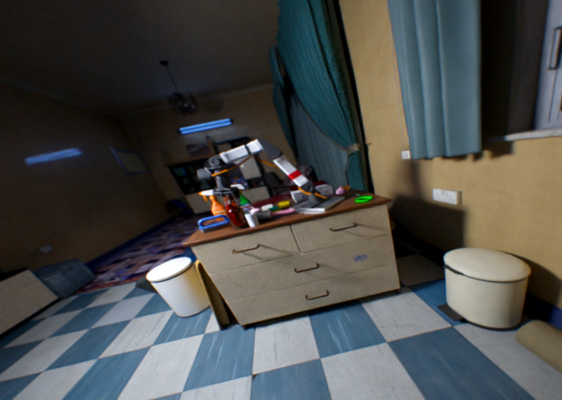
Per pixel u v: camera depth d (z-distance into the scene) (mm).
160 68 2925
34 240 2168
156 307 1456
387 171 1539
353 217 880
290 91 3173
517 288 714
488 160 811
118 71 2791
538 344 665
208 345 1032
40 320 1608
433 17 630
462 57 625
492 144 776
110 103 3683
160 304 1483
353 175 1891
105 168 3475
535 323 705
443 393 653
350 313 1046
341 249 934
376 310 1031
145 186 4356
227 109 4463
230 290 950
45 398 927
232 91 4291
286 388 762
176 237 3253
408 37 714
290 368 833
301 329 1011
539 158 658
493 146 775
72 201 2717
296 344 935
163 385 872
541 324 698
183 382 867
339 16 1400
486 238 947
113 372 990
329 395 712
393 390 688
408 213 1478
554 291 758
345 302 1129
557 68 612
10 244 1976
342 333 942
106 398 868
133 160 4293
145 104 4036
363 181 1755
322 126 2028
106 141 3735
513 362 697
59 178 2664
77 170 2956
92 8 1804
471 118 678
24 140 2432
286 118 3669
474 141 702
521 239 802
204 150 4356
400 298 1076
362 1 1145
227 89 4138
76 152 3050
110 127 3981
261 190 4744
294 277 963
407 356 786
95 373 1005
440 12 599
